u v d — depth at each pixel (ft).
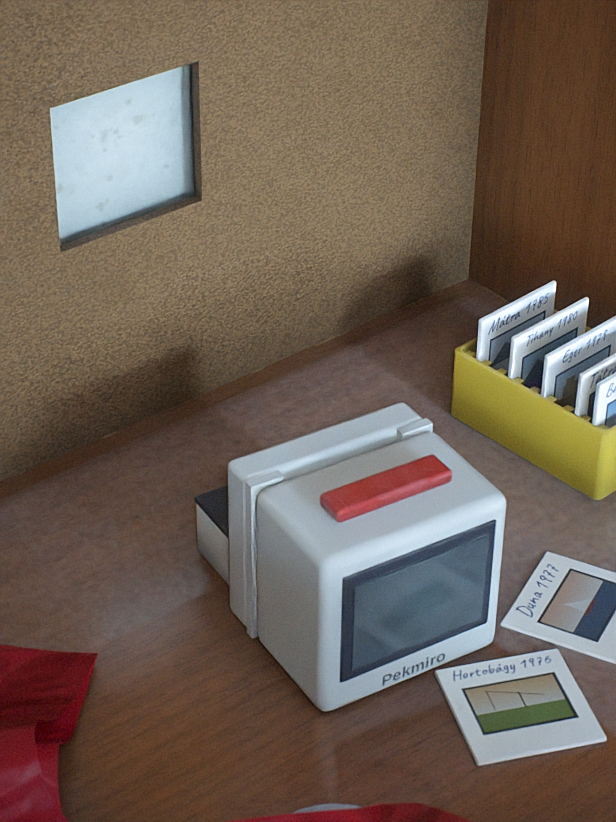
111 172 2.585
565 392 2.687
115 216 2.626
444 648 2.330
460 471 2.285
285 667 2.326
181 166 2.662
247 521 2.295
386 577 2.191
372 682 2.288
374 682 2.291
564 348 2.634
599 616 2.426
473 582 2.282
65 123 2.494
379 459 2.303
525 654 2.365
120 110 2.544
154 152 2.618
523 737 2.246
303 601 2.218
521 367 2.695
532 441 2.682
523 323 2.765
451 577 2.255
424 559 2.214
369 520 2.204
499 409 2.708
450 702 2.294
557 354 2.627
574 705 2.291
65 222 2.573
